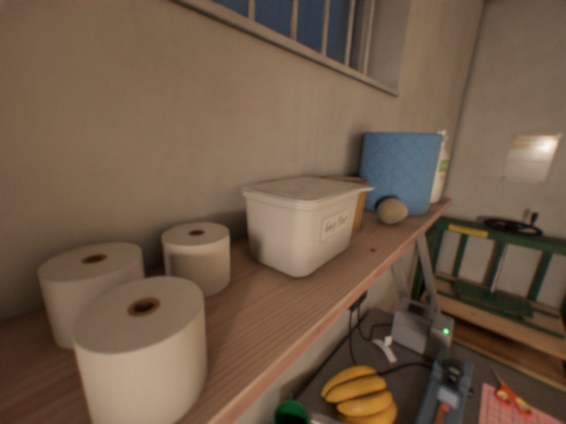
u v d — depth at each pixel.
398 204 0.522
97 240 0.282
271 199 0.306
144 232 0.319
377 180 0.621
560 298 1.665
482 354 1.474
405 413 0.676
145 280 0.196
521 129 1.645
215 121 0.362
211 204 0.386
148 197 0.314
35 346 0.209
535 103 1.582
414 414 0.674
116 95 0.267
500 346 1.467
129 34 0.265
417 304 0.924
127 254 0.237
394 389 0.741
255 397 0.188
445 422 0.592
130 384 0.137
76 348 0.137
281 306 0.268
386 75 0.866
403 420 0.659
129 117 0.281
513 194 1.727
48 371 0.188
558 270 1.648
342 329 0.934
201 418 0.160
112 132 0.272
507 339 1.522
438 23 1.032
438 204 0.738
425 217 0.605
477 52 1.720
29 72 0.218
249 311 0.259
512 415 0.676
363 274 0.338
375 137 0.609
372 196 0.637
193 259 0.264
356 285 0.312
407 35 0.818
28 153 0.227
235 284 0.306
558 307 1.679
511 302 1.587
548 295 1.702
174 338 0.144
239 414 0.178
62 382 0.180
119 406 0.140
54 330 0.208
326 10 0.609
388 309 1.430
